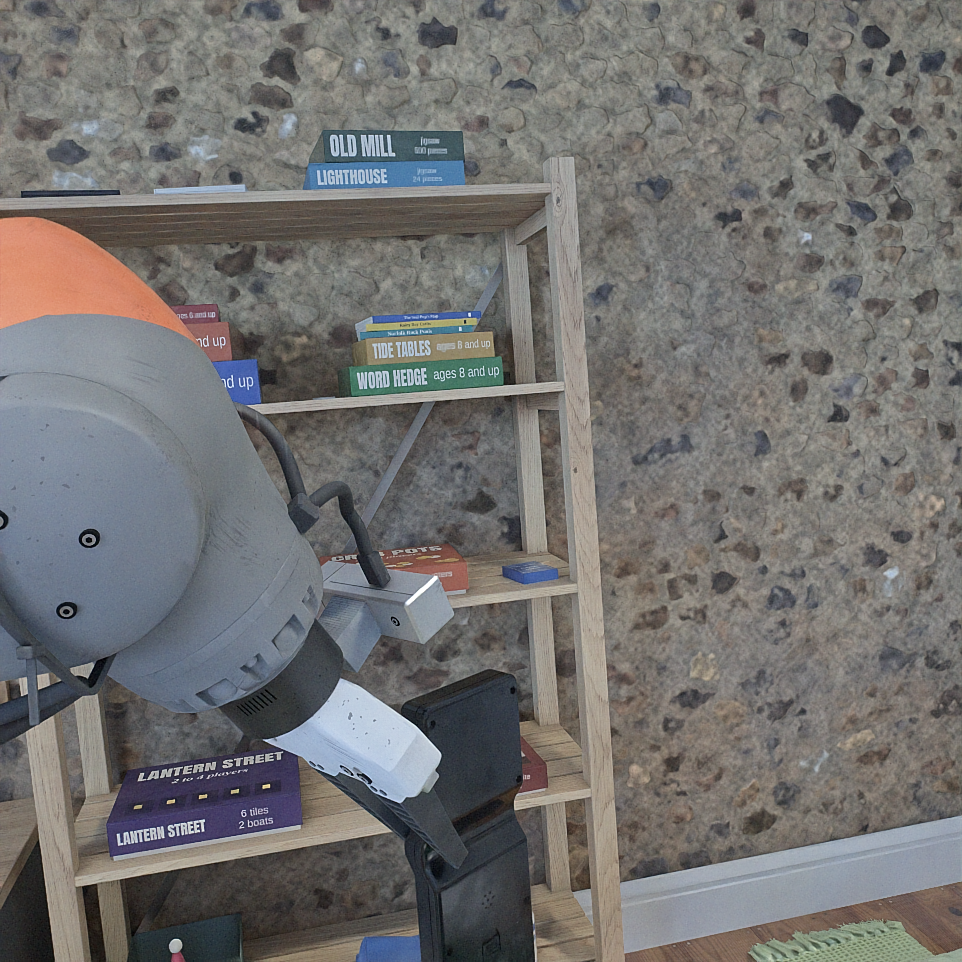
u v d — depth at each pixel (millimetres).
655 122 1942
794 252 2037
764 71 1973
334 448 1848
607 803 1605
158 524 302
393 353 1538
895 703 2183
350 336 1835
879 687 2171
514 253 1813
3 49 1670
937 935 2020
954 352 2142
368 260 1834
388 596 451
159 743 1825
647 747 2055
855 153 2037
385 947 1742
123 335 322
